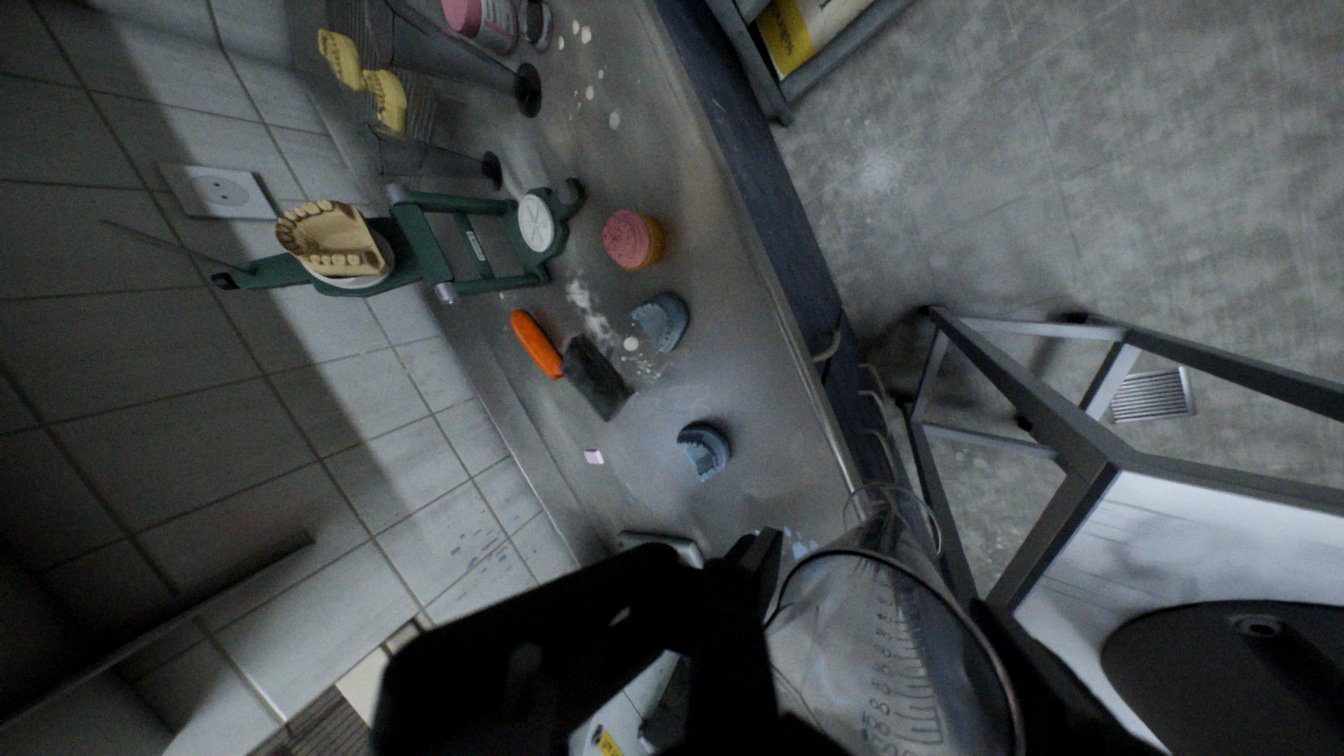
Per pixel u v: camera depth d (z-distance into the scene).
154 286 0.347
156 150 0.373
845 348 0.684
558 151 0.339
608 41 0.262
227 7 0.414
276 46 0.474
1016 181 0.703
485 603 0.508
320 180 0.498
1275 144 0.508
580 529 0.663
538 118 0.337
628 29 0.249
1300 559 0.185
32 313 0.286
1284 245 0.538
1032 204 0.702
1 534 0.249
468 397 0.584
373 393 0.477
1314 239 0.519
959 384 0.918
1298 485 0.196
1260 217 0.542
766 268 0.277
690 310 0.323
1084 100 0.606
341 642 0.379
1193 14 0.506
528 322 0.477
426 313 0.569
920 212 0.822
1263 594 0.200
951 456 1.003
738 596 0.063
